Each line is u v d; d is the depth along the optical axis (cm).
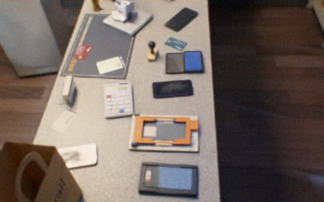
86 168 94.8
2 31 210.3
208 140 99.3
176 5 146.4
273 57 251.8
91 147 98.3
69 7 307.6
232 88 232.6
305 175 187.0
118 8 136.2
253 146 200.9
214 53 257.4
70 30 284.5
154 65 121.7
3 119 223.0
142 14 139.7
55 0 240.9
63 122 106.1
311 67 242.9
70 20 294.1
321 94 225.6
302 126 209.0
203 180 90.8
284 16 284.6
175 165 92.9
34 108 228.3
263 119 213.8
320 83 232.2
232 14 289.7
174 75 117.9
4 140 211.7
